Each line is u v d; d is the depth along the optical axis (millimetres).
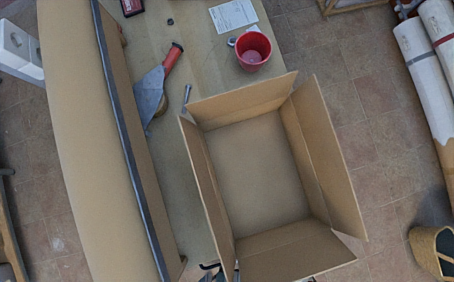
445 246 1347
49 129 1656
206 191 510
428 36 1351
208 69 789
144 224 454
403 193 1593
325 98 1650
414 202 1587
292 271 488
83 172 415
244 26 799
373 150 1619
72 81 433
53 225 1603
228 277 464
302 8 1703
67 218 1606
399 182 1599
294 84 1659
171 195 759
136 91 728
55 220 1605
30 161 1641
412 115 1634
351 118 1637
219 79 786
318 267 475
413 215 1580
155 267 453
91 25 486
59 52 433
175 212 755
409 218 1579
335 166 502
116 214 424
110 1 814
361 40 1680
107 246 406
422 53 1361
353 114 1639
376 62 1666
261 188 752
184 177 763
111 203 424
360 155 1617
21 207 1614
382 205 1590
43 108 1669
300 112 580
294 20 1696
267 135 764
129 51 798
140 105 724
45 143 1648
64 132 421
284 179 753
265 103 615
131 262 418
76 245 1591
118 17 808
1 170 1510
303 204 747
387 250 1564
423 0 1387
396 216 1583
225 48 794
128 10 793
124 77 593
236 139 765
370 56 1670
